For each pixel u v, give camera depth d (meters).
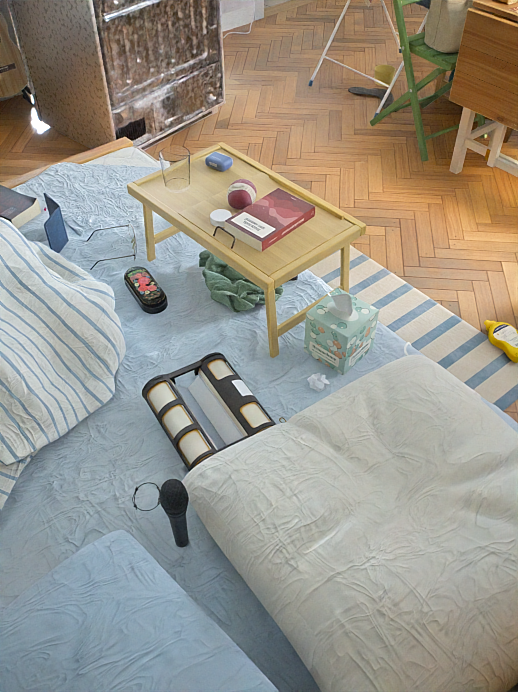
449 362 2.258
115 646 0.932
